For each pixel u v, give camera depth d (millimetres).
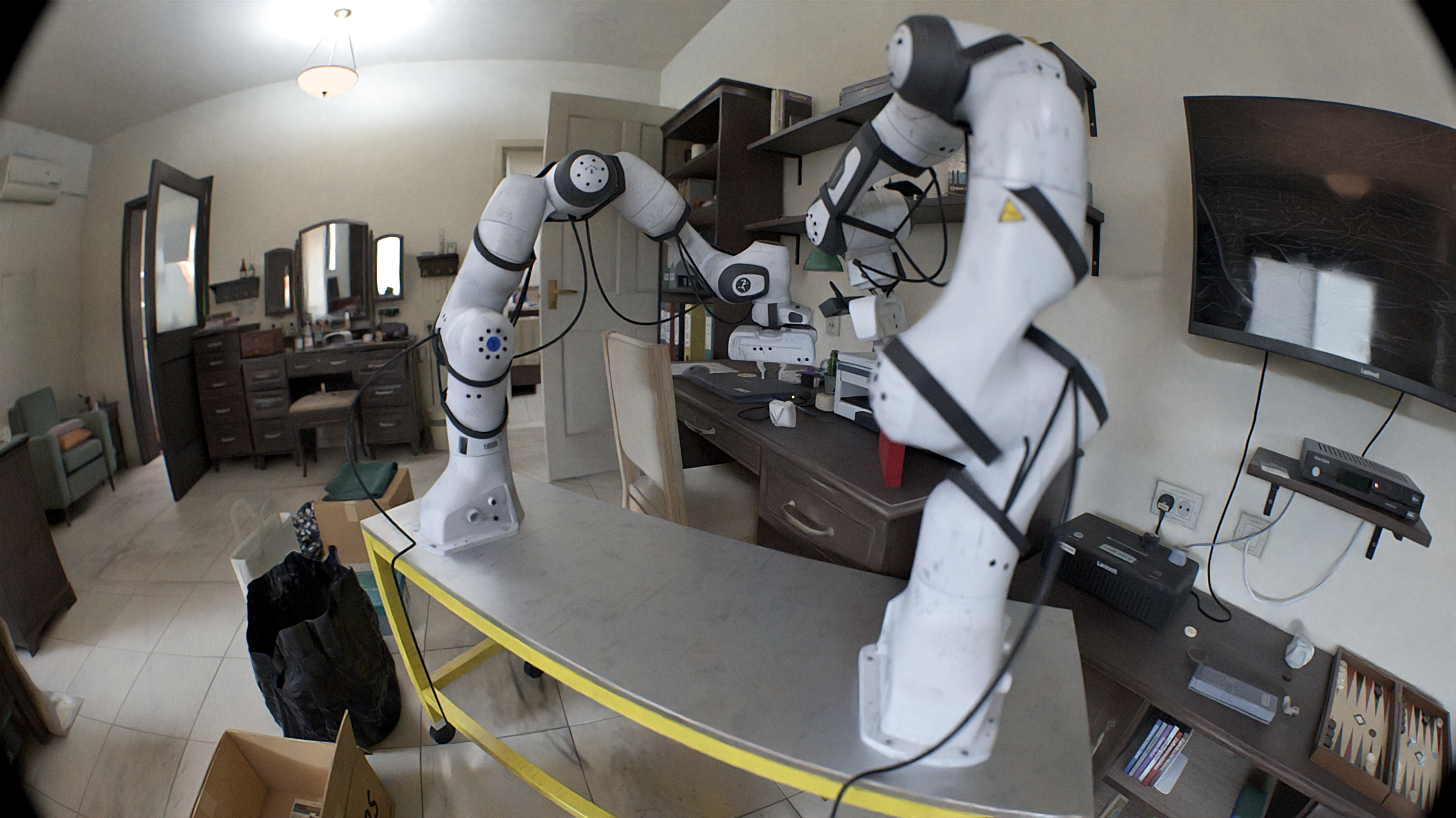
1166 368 795
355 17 1695
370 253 2747
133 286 1814
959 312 386
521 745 998
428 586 682
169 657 777
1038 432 399
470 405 754
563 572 718
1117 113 767
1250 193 437
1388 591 272
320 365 2466
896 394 405
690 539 845
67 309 1229
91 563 894
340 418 2448
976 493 436
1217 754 494
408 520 820
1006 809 316
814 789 408
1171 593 590
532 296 5894
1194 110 483
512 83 2913
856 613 646
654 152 2541
